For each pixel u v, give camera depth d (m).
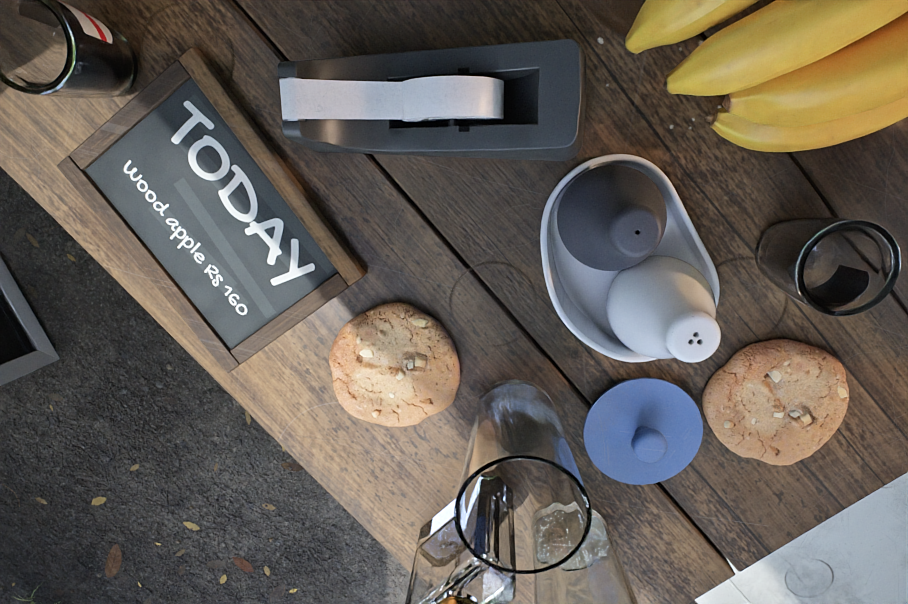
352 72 0.304
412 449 0.402
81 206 0.373
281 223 0.360
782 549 0.629
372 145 0.316
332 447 0.406
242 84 0.347
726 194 0.344
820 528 0.620
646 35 0.289
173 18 0.339
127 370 1.404
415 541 0.422
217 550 1.524
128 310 1.363
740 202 0.344
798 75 0.273
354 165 0.355
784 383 0.363
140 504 1.503
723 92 0.276
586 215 0.297
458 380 0.379
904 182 0.335
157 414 1.430
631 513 0.404
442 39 0.332
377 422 0.390
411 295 0.373
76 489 1.505
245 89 0.347
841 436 0.378
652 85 0.331
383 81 0.307
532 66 0.281
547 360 0.380
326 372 0.392
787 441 0.370
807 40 0.249
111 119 0.348
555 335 0.374
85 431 1.457
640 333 0.310
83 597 1.595
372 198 0.359
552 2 0.323
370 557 1.496
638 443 0.356
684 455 0.379
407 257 0.367
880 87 0.264
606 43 0.327
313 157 0.355
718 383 0.366
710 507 0.398
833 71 0.266
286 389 0.397
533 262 0.362
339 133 0.308
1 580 1.598
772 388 0.364
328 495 1.456
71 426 1.456
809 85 0.270
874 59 0.260
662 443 0.354
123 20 0.342
